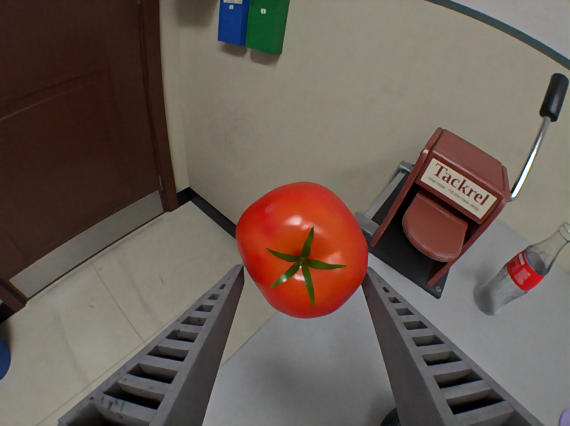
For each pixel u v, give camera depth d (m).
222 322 0.089
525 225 0.440
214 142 1.058
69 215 0.891
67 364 0.742
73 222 0.922
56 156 0.731
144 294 1.041
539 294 0.339
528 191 0.409
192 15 0.761
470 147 0.271
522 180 0.238
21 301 0.816
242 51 0.721
